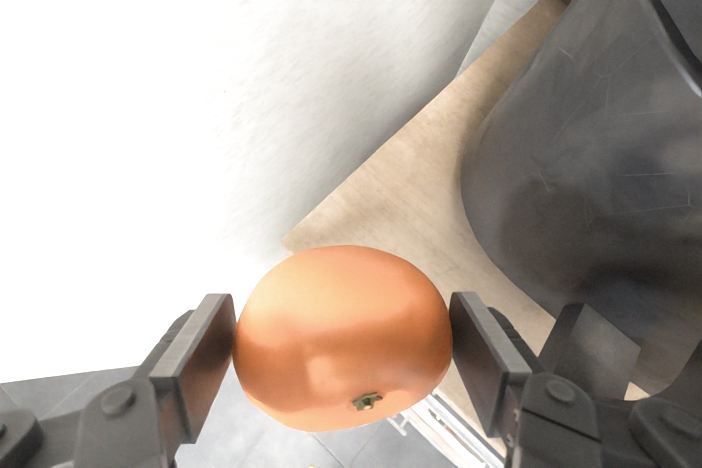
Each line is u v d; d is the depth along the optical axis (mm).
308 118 263
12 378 208
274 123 231
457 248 247
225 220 276
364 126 373
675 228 114
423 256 243
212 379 90
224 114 187
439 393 218
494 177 185
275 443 1171
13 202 131
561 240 157
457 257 245
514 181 169
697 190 103
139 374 77
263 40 170
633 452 61
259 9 155
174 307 319
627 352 167
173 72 144
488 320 90
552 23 336
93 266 191
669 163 104
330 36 211
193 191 214
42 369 225
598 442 57
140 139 155
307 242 238
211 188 228
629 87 107
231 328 106
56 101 118
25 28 99
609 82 112
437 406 480
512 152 167
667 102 98
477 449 506
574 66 126
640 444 61
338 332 78
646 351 169
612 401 116
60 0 100
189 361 77
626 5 106
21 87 108
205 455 1141
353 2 205
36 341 200
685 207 108
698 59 94
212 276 338
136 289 244
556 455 55
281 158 275
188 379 76
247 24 156
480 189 201
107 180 157
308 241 238
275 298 86
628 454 60
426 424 849
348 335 78
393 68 322
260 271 457
